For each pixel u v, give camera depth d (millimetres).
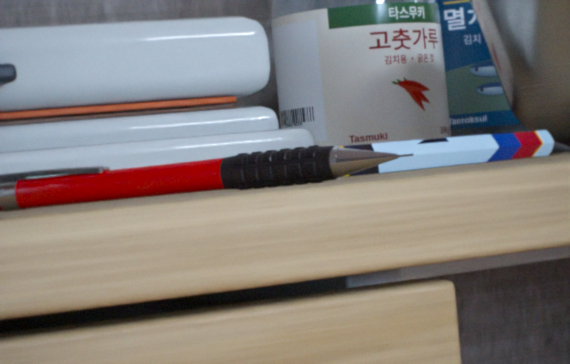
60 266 336
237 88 749
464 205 382
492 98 862
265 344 359
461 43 862
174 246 348
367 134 797
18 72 695
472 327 1001
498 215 386
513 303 1015
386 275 406
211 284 351
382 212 371
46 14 884
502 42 694
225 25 746
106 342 342
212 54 739
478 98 861
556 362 1029
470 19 861
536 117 693
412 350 376
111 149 683
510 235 387
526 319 1020
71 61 707
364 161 432
